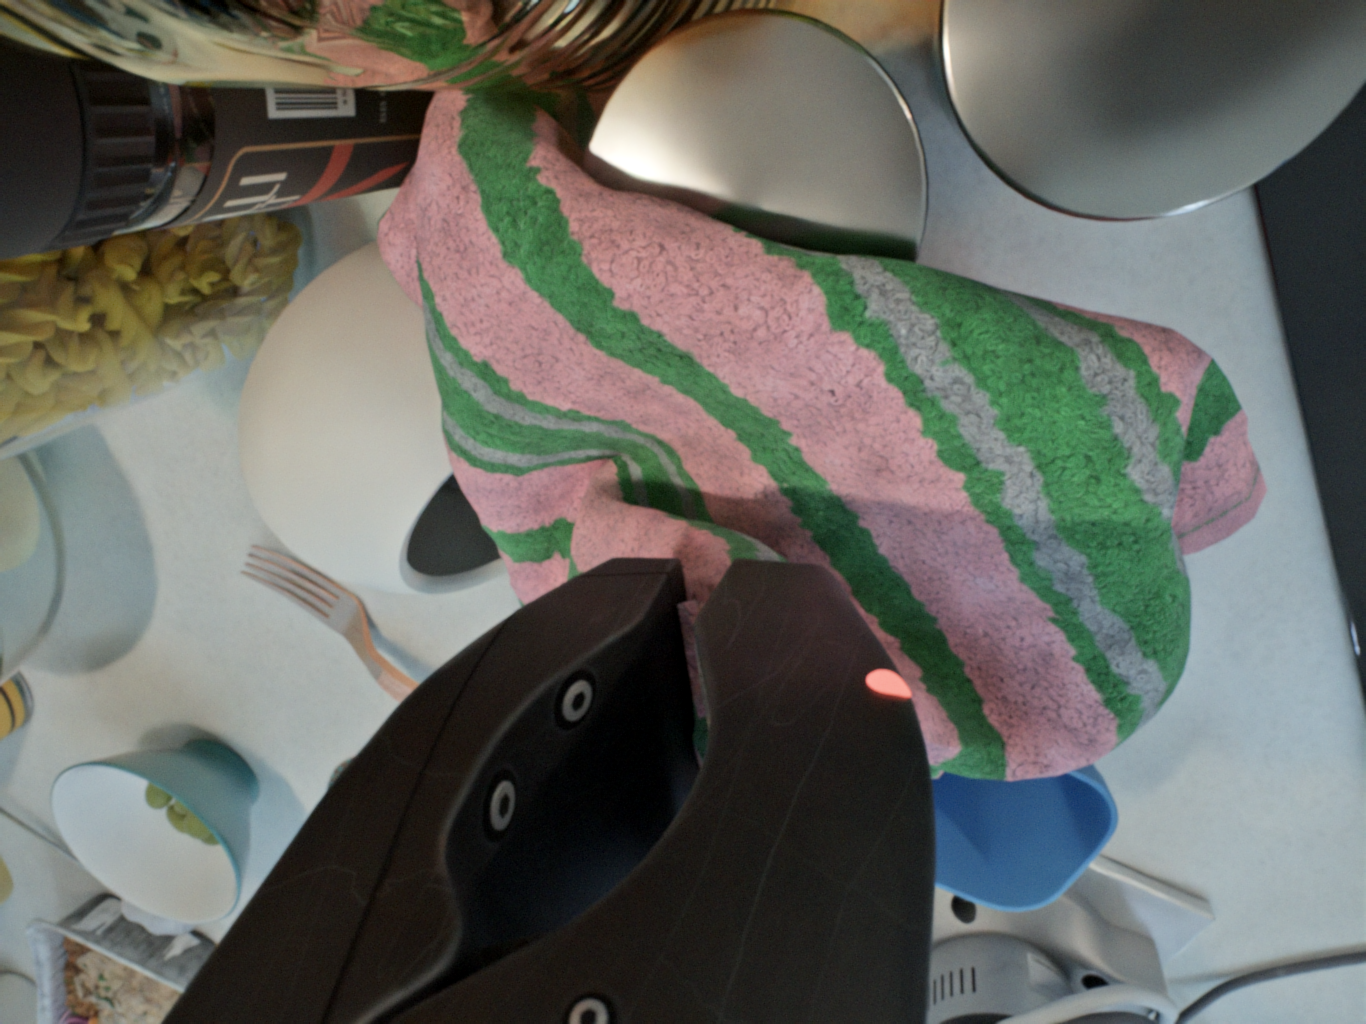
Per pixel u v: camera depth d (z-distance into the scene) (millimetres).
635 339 153
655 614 129
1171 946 373
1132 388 136
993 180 267
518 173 153
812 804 84
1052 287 277
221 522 418
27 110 124
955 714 172
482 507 220
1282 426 278
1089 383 136
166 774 440
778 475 172
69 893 623
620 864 131
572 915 121
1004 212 270
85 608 474
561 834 115
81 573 461
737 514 188
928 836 80
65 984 629
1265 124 134
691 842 82
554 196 150
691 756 155
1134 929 374
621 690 121
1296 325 260
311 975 75
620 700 121
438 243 167
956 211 274
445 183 163
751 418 162
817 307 138
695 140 156
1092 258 270
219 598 443
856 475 159
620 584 133
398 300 224
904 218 153
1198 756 339
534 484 219
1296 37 128
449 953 75
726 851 80
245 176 174
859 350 139
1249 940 373
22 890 639
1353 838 338
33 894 638
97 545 448
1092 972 359
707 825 83
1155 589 151
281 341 237
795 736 93
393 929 77
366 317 223
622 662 119
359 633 415
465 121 164
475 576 289
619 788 126
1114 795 357
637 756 128
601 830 125
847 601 124
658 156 159
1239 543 298
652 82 154
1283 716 322
